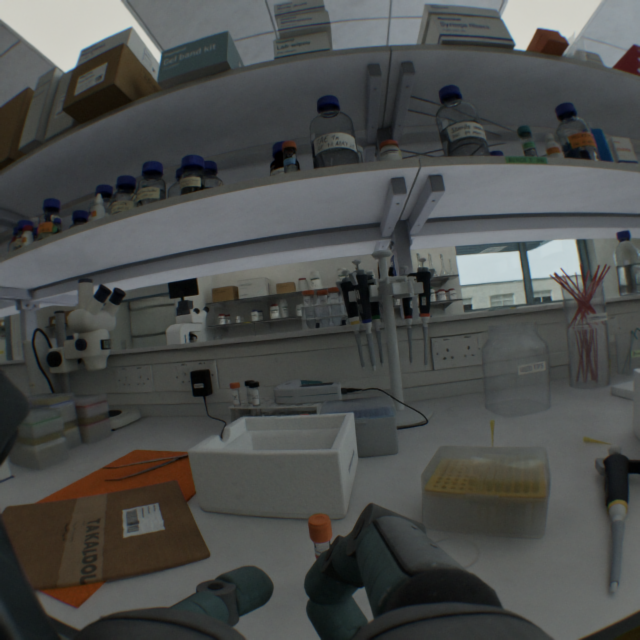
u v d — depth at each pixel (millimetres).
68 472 462
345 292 745
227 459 353
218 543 293
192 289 1533
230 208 670
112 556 242
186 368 907
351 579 109
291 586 226
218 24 1165
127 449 610
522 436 480
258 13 1141
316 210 749
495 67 594
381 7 1153
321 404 665
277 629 176
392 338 714
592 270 3921
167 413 922
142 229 697
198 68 574
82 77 554
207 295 4113
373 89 659
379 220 866
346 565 105
